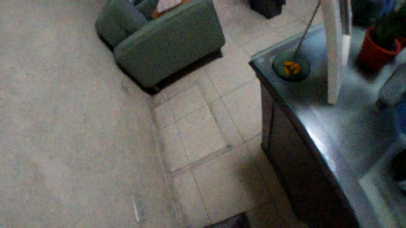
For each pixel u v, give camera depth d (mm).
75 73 654
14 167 250
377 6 199
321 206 308
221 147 1070
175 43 1104
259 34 1411
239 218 653
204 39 1158
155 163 1016
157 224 691
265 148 814
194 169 1065
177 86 1460
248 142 1021
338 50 153
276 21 1419
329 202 254
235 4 1790
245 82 1229
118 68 1140
